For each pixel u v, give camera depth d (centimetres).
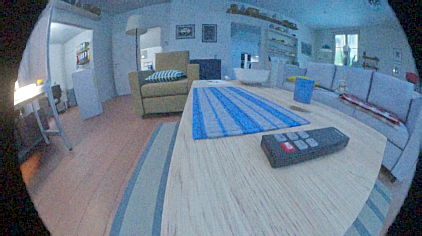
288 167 11.1
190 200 8.1
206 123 20.7
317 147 10.7
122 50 240.2
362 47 137.9
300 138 12.9
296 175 9.8
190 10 236.9
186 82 119.3
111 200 32.8
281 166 11.1
